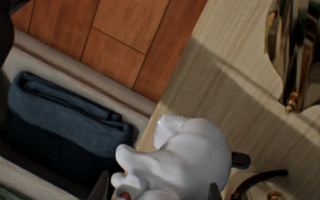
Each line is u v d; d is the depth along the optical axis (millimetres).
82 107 1689
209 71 505
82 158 1759
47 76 1714
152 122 570
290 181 549
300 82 391
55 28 1747
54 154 1802
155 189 265
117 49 1707
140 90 1773
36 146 1787
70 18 1701
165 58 1660
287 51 377
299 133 510
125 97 1749
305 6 345
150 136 582
